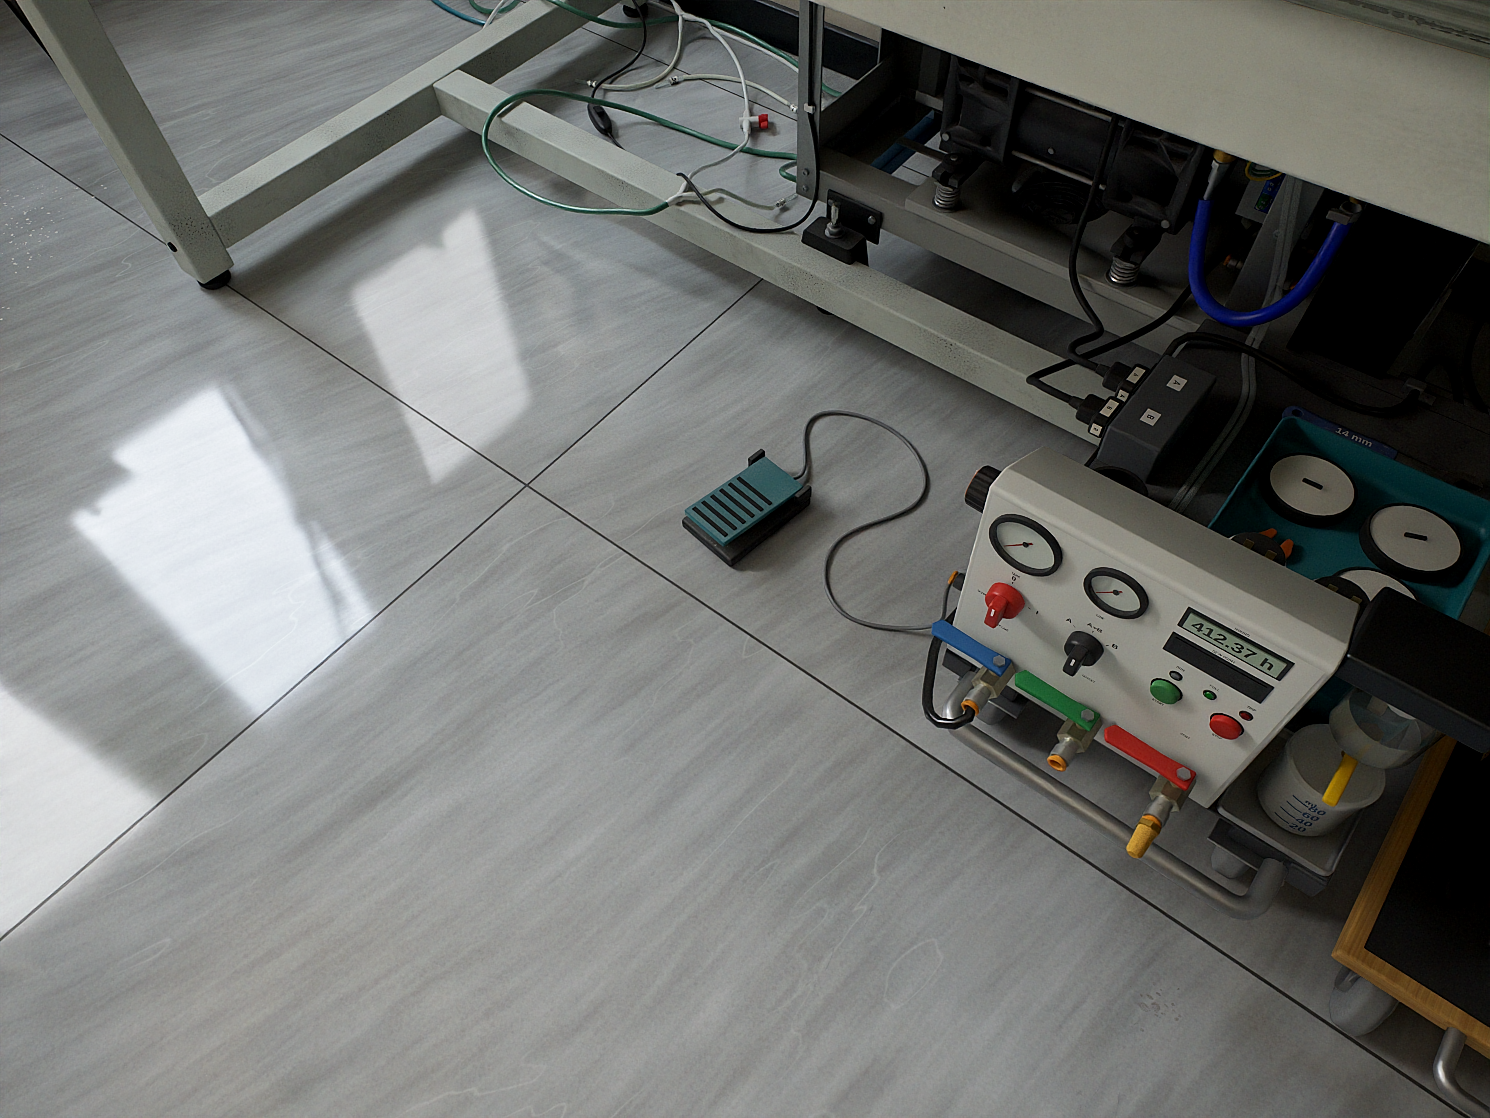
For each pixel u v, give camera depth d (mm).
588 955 878
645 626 1062
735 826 938
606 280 1369
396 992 867
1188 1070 816
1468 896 765
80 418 1252
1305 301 1044
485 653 1049
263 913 908
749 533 1105
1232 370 974
